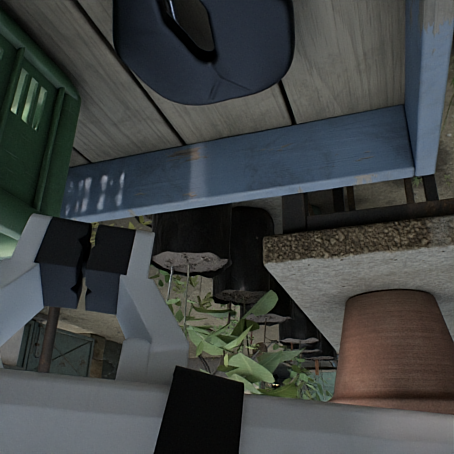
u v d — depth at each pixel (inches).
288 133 18.39
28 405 2.84
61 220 4.45
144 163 20.38
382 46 14.66
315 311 28.76
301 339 53.15
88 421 2.86
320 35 14.29
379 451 3.17
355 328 23.79
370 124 17.28
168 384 3.47
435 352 21.74
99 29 14.65
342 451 3.11
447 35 10.57
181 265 29.93
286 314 42.59
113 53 15.32
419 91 12.44
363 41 14.48
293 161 17.79
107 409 2.94
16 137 13.38
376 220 20.76
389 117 17.13
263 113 17.96
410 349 21.70
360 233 19.74
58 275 4.17
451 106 62.53
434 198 48.04
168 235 27.80
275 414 3.20
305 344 57.65
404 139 16.56
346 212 21.40
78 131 19.27
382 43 14.54
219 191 18.41
